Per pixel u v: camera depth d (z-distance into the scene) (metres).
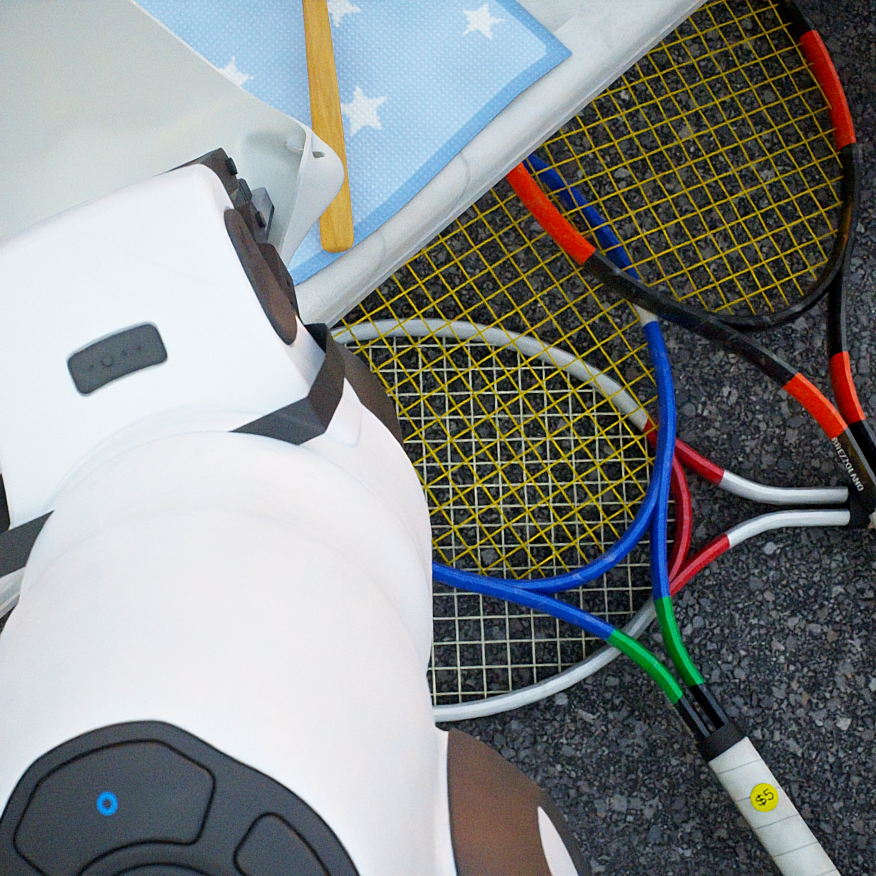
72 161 0.748
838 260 1.655
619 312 1.673
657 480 1.603
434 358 1.655
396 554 0.508
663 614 1.583
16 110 0.738
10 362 0.526
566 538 1.635
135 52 0.726
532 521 1.636
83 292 0.523
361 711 0.428
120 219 0.522
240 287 0.520
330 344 0.536
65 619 0.439
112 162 0.747
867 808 1.612
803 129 1.715
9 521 0.550
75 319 0.523
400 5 0.915
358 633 0.448
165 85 0.730
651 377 1.626
